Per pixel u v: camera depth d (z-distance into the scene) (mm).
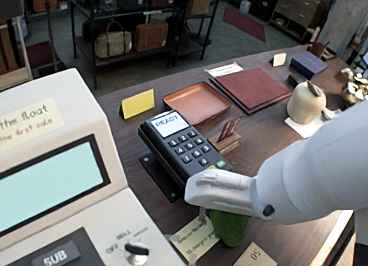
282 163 221
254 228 429
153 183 453
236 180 262
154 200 429
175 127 430
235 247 396
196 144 415
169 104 611
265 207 242
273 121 664
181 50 2436
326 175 166
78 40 2031
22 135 193
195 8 2080
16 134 192
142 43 2004
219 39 3194
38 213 201
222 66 814
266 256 391
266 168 249
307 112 638
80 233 216
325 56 1202
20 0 155
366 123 137
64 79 258
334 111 781
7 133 190
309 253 408
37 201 199
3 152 176
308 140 205
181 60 2561
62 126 212
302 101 630
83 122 221
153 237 233
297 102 647
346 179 150
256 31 3821
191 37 2985
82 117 225
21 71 1465
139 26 1895
